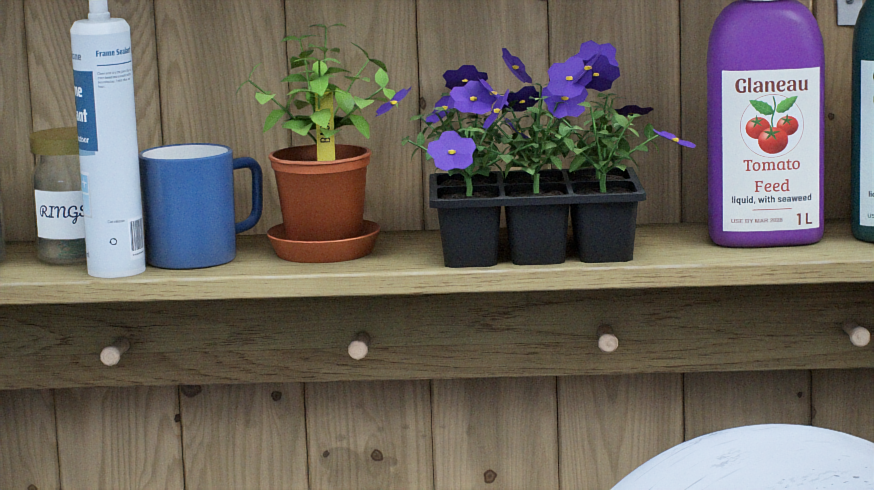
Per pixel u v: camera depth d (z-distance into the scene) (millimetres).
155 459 2101
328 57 2008
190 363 2007
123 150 1867
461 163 1824
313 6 1998
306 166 1893
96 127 1857
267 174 2036
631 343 1991
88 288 1878
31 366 2013
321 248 1904
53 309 2000
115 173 1867
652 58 2001
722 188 1902
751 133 1884
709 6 1987
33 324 2004
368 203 2038
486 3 1993
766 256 1878
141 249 1898
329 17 2000
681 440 2083
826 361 1989
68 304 1998
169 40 2010
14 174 2043
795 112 1881
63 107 2026
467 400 2079
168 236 1900
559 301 1984
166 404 2088
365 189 2035
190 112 2025
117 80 1852
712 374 2065
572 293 1982
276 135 2027
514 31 1998
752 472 542
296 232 1923
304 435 2094
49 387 2017
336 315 1993
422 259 1914
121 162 1867
